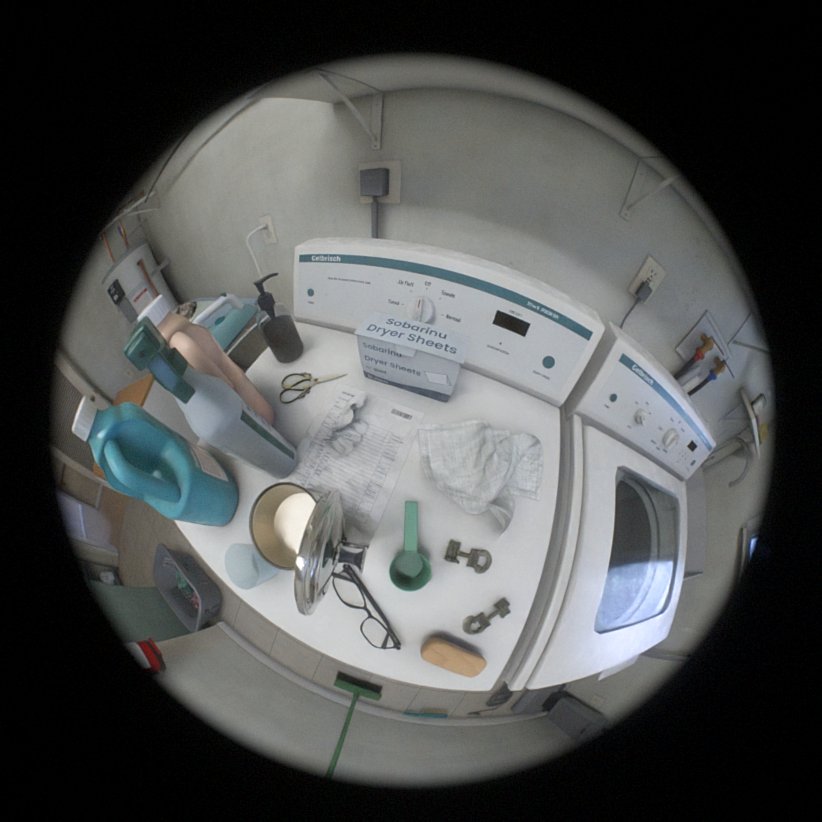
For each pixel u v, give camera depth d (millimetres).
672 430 256
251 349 1218
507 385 391
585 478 298
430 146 182
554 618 185
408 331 287
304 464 289
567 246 270
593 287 308
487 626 188
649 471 300
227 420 144
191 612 476
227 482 234
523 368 359
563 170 132
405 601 211
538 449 321
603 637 136
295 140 148
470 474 292
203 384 124
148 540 629
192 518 156
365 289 361
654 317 249
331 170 251
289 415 327
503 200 250
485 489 262
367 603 206
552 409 371
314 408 337
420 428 330
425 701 493
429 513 272
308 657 603
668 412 252
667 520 266
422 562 238
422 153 201
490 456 265
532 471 306
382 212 351
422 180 261
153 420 132
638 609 179
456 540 255
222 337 442
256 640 580
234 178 206
